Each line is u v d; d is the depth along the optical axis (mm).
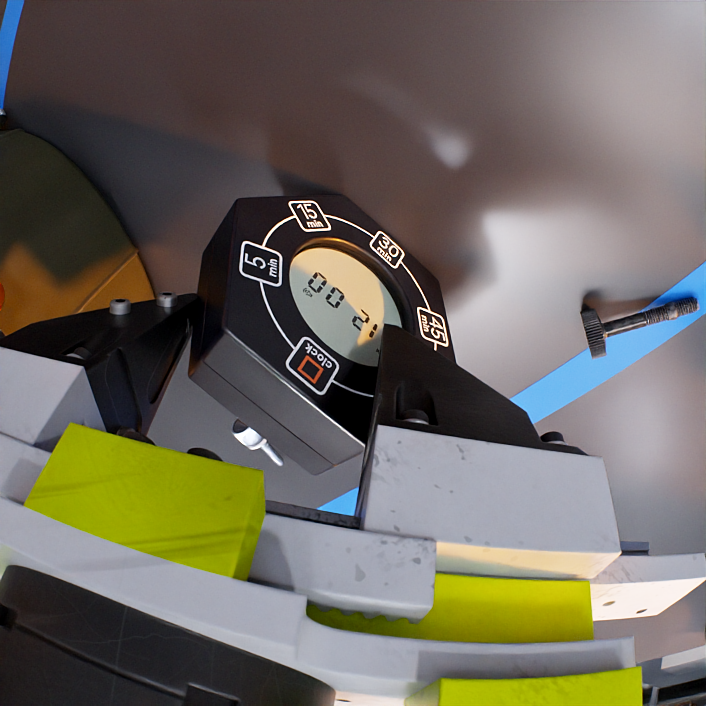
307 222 144
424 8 108
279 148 159
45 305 164
